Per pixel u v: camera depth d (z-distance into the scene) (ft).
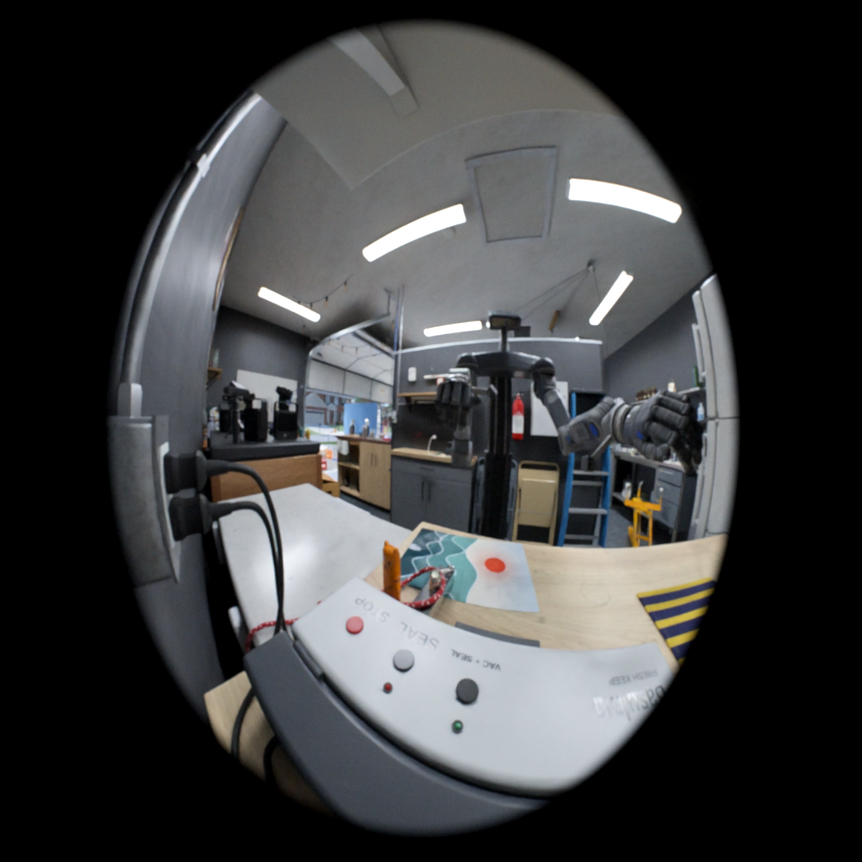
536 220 3.688
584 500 4.500
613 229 2.565
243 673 0.253
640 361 6.133
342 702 0.234
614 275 3.983
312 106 0.192
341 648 0.362
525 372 2.694
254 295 6.449
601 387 4.260
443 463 5.887
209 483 1.769
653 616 0.292
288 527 1.566
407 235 4.910
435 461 6.015
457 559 1.218
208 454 1.780
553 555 1.109
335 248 5.330
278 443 2.600
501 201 3.505
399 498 6.659
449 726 0.203
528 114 1.293
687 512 2.075
